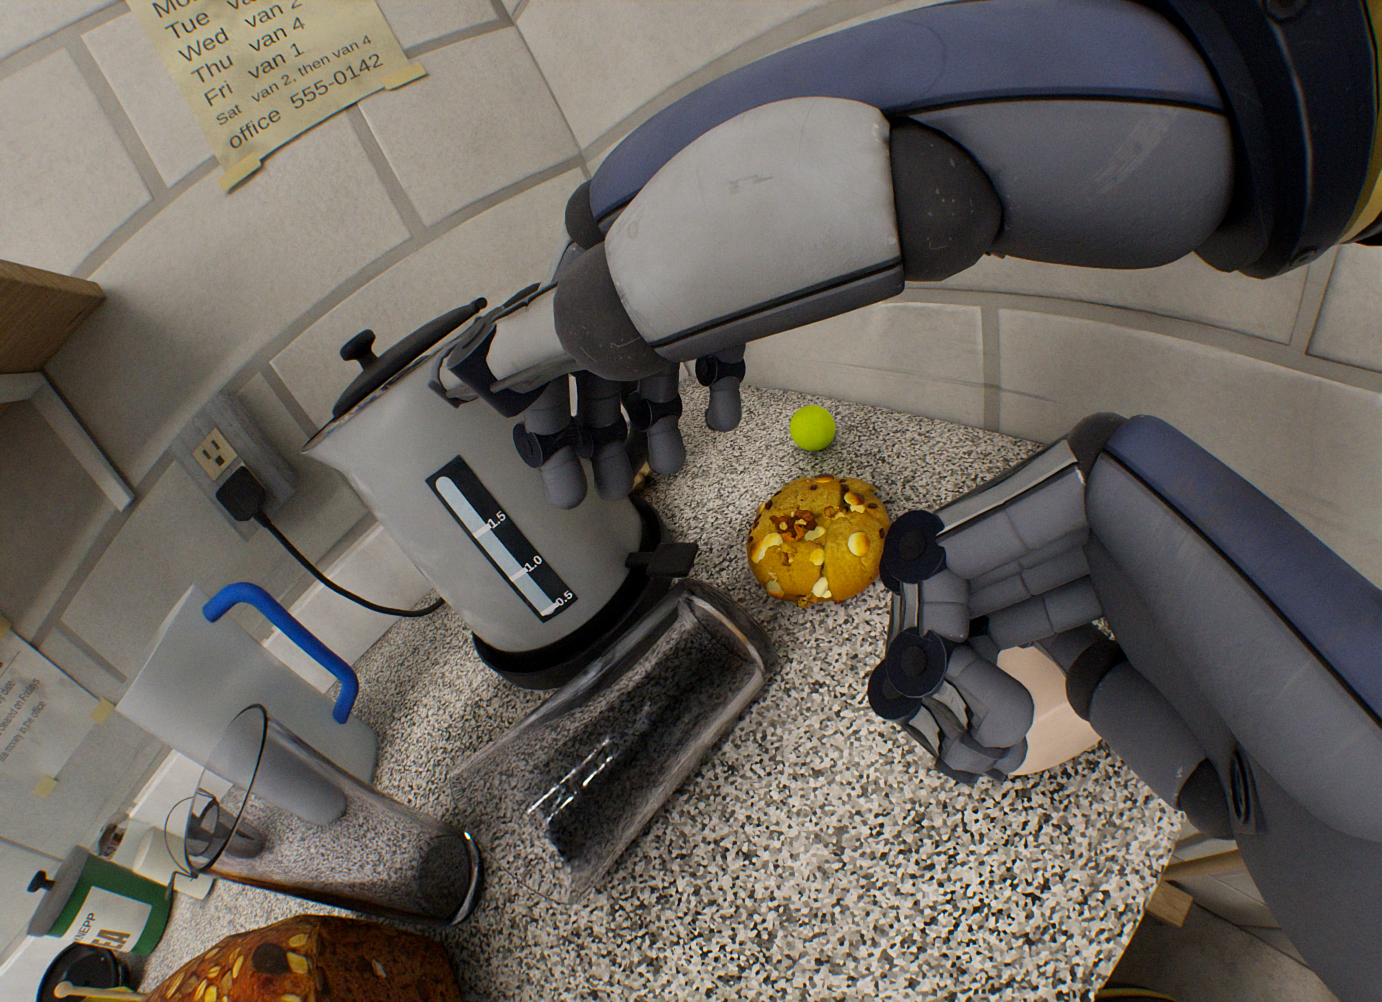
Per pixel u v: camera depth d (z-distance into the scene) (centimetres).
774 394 45.6
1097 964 7.1
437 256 37.0
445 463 20.8
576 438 12.9
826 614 25.0
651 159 5.5
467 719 29.2
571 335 6.1
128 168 13.6
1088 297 18.4
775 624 26.0
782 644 24.8
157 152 14.9
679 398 15.2
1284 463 11.8
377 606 37.0
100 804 19.1
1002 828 13.2
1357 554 8.7
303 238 28.1
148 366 21.3
